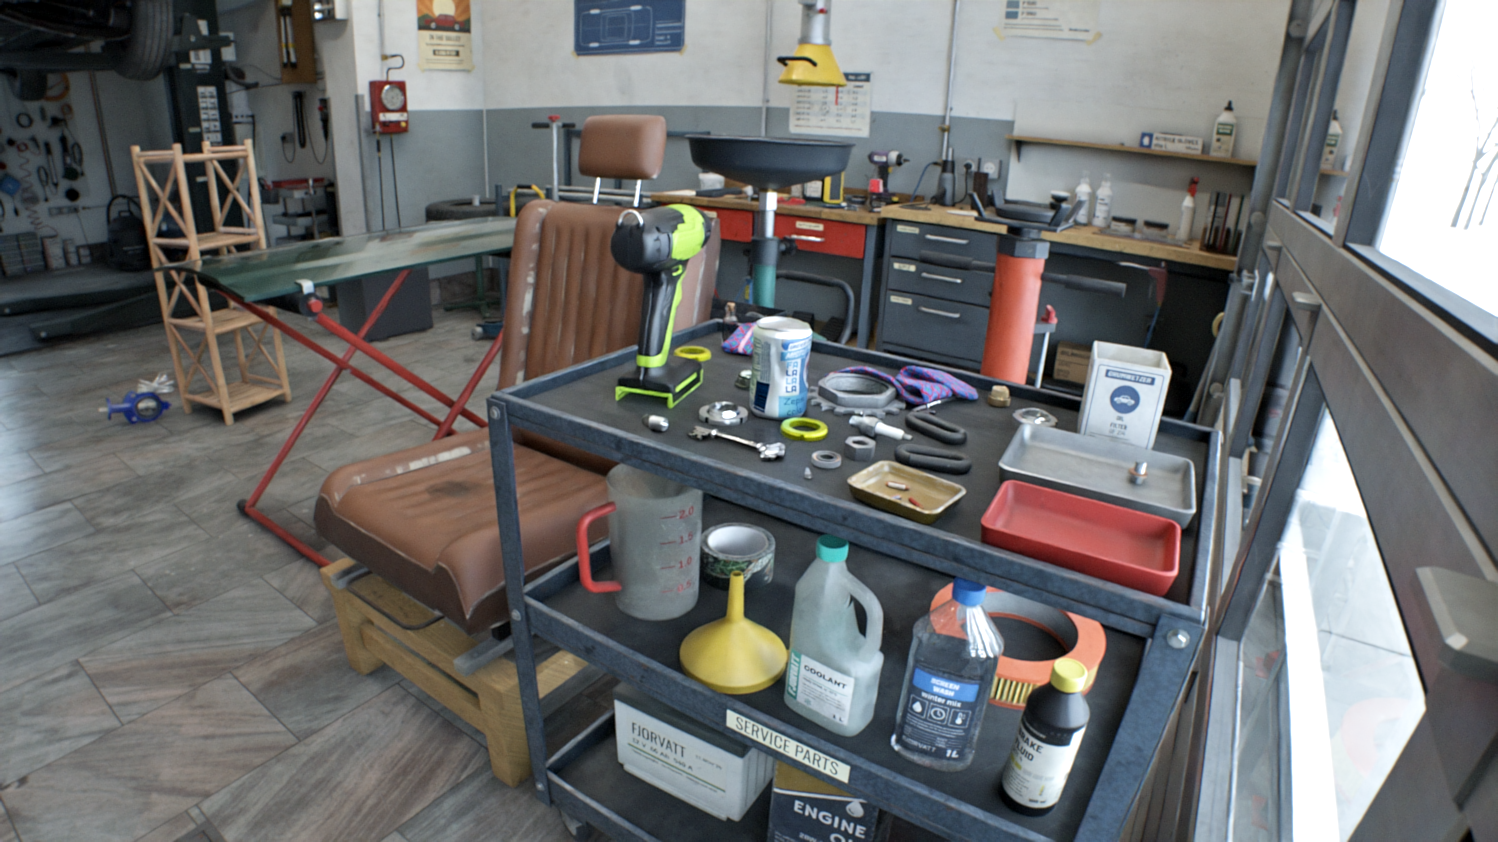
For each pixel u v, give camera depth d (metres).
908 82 3.335
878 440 0.888
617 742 1.250
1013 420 0.958
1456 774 0.220
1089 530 0.688
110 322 4.438
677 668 0.981
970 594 0.743
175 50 4.131
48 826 1.195
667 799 1.198
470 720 1.442
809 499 0.715
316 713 1.538
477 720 1.424
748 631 0.970
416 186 4.668
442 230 2.261
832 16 3.424
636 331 1.588
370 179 4.381
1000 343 1.455
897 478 0.777
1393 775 0.274
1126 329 3.142
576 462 1.739
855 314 3.880
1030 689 0.906
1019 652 1.020
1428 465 0.342
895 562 1.237
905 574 1.204
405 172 4.571
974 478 0.800
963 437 0.879
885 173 3.335
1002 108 3.141
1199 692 0.896
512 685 1.299
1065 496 0.703
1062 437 0.861
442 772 1.421
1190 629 0.540
